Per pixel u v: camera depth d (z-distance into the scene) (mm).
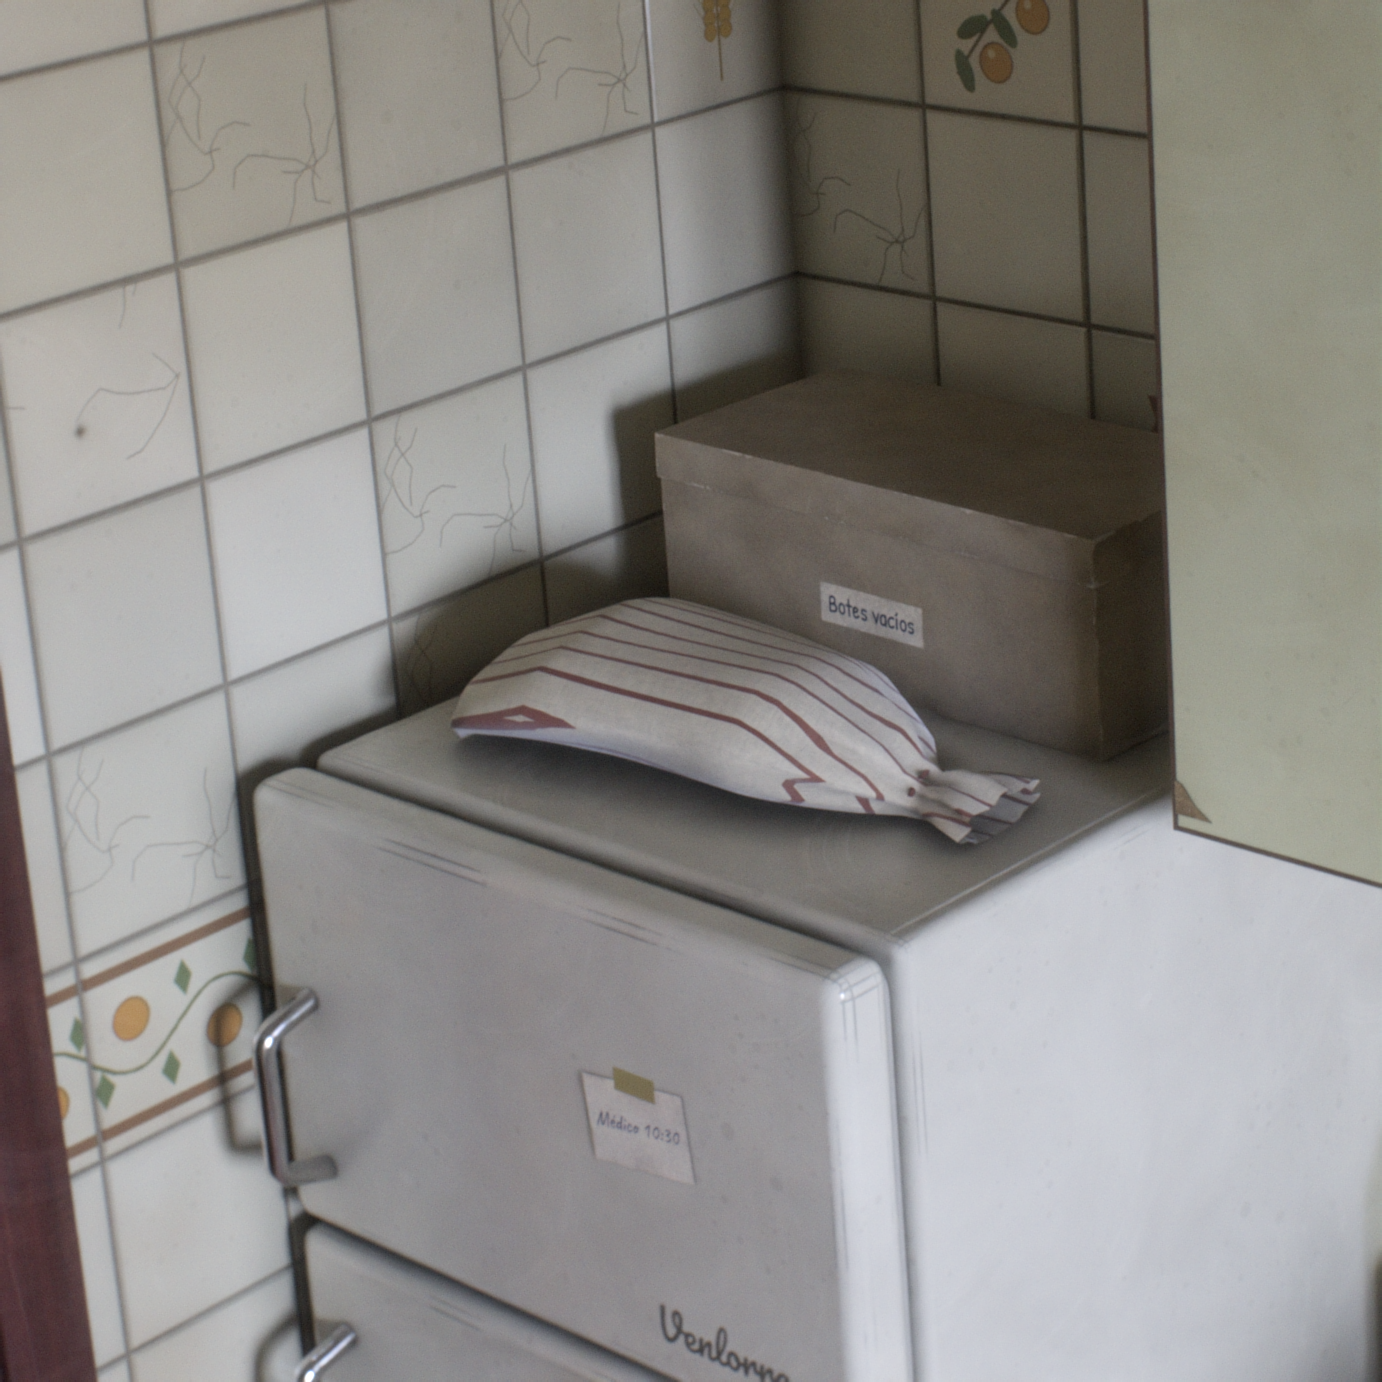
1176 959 2470
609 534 2834
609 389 2807
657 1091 2346
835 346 2934
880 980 2243
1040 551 2488
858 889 2333
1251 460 2263
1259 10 2170
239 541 2561
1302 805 2308
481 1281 2531
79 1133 2538
